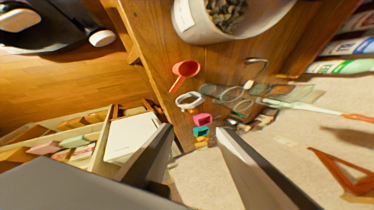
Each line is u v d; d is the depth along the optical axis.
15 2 0.385
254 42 0.246
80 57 0.797
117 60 0.886
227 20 0.183
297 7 0.218
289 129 0.528
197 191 0.488
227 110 0.437
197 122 0.387
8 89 0.804
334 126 0.387
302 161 0.536
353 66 0.243
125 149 0.474
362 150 0.361
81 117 1.057
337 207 0.376
